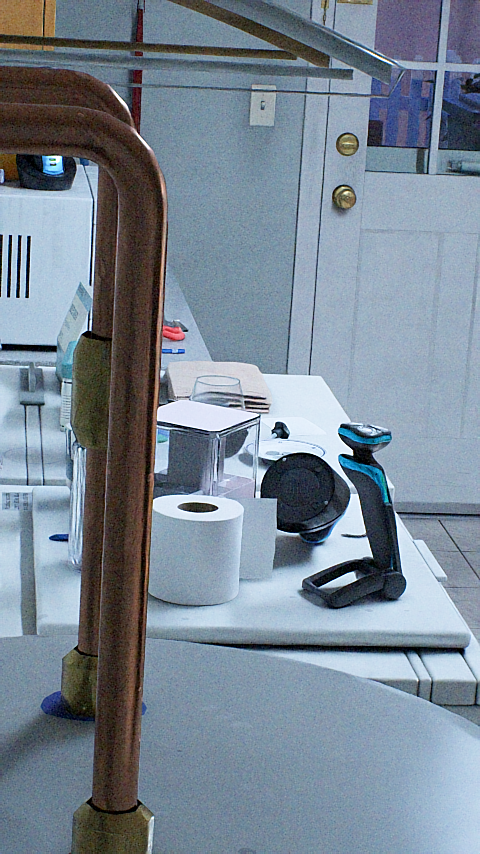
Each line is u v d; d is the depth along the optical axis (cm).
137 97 546.4
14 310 351.0
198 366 333.1
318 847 98.5
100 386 107.3
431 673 211.7
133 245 86.3
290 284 568.6
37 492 259.4
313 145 557.6
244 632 214.8
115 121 85.4
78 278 350.8
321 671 122.2
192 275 564.9
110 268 106.6
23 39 170.6
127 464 88.7
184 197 559.1
